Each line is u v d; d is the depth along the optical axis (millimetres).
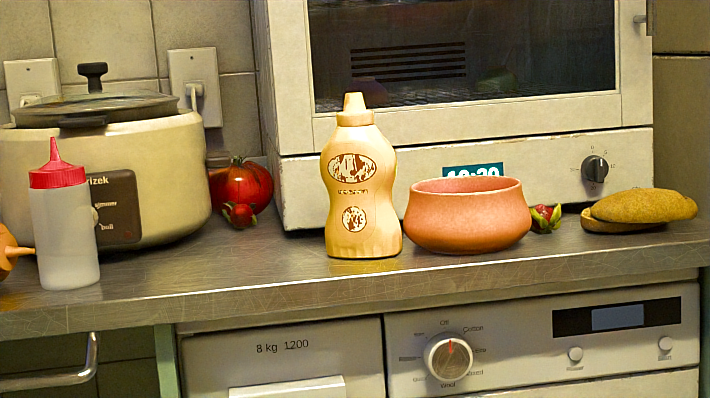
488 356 977
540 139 1077
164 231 1031
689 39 1179
